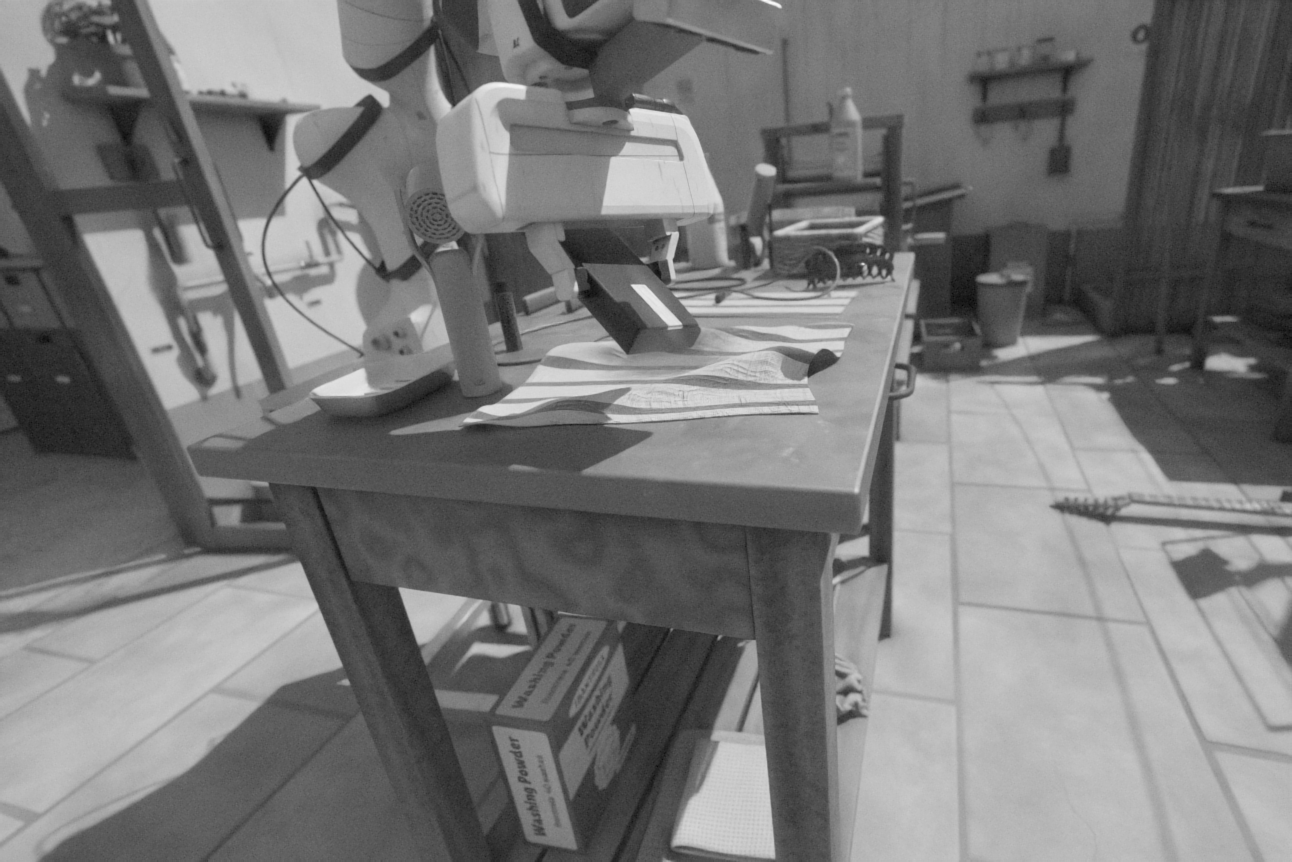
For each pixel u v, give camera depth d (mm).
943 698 1213
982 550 1644
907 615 1439
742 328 657
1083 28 3471
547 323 836
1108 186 3714
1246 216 2293
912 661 1307
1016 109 3691
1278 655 1237
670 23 302
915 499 1918
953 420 2444
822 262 874
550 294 945
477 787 1119
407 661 640
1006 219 3941
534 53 377
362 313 2535
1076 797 1006
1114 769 1045
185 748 1266
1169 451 2056
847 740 912
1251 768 1029
